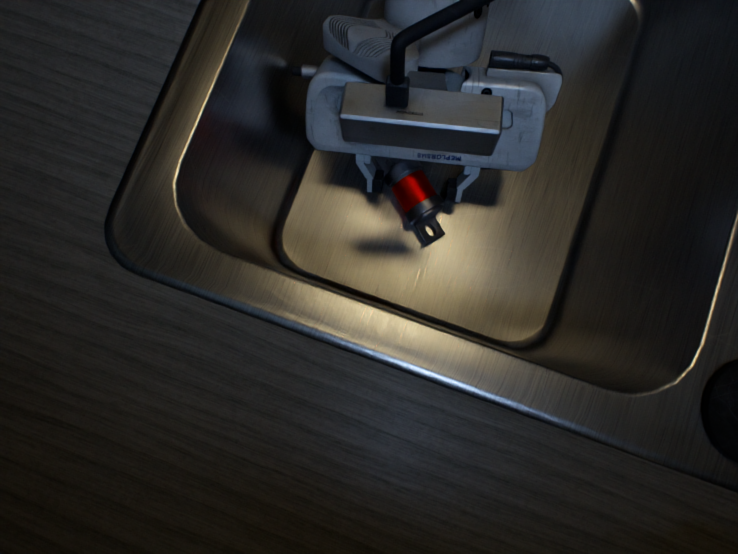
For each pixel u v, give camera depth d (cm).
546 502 23.3
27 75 26.2
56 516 23.4
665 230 30.7
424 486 23.4
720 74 30.9
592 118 45.5
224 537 23.2
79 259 25.0
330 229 44.4
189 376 24.2
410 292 43.6
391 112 23.7
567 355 35.4
